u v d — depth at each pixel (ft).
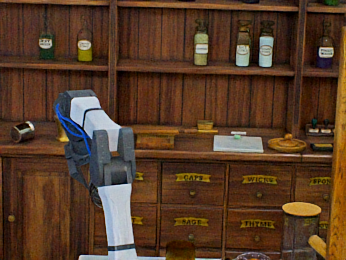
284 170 12.833
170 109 13.994
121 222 7.106
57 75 13.869
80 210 12.961
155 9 13.643
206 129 13.659
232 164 12.813
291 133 13.439
